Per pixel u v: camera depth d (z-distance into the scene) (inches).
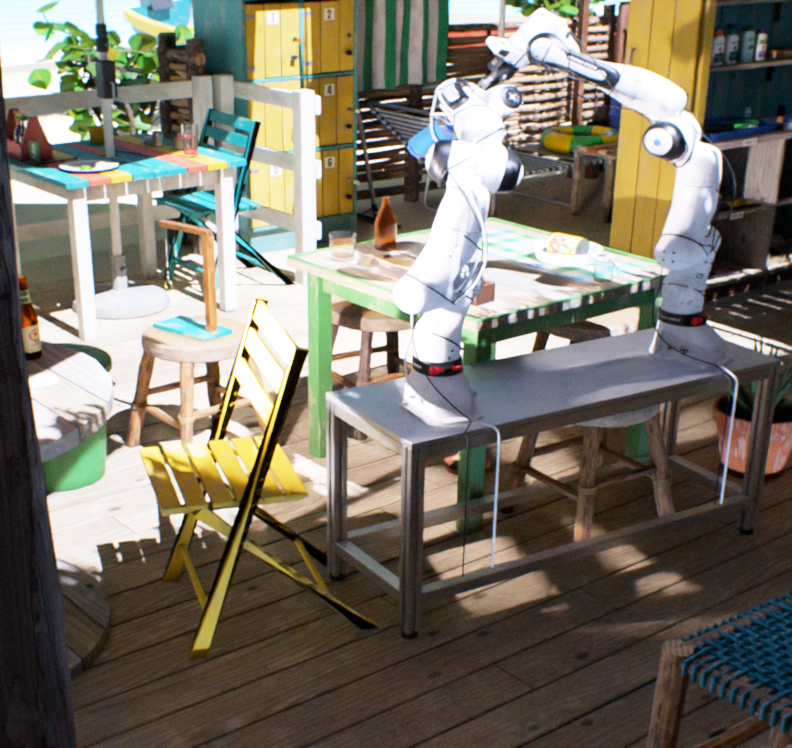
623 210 231.78
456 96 128.98
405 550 127.34
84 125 320.35
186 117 258.16
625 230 232.64
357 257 162.70
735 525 154.82
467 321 139.74
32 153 214.34
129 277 249.61
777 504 160.49
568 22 322.81
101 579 141.68
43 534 8.39
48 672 8.19
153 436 178.32
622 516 156.81
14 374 7.21
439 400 125.97
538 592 139.87
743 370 141.33
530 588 140.66
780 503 160.76
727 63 225.92
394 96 298.61
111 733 115.97
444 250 121.68
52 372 126.03
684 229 137.49
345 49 260.28
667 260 137.59
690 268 142.32
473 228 120.48
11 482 7.37
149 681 123.80
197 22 255.32
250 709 119.60
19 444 7.37
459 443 124.67
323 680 124.08
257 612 135.58
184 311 230.11
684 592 140.03
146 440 177.03
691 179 136.20
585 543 139.50
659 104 135.37
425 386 127.27
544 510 158.24
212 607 125.51
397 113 282.13
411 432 124.15
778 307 235.00
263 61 249.87
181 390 163.35
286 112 256.82
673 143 133.99
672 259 137.25
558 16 139.52
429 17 292.35
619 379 137.86
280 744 114.76
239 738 115.51
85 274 210.22
